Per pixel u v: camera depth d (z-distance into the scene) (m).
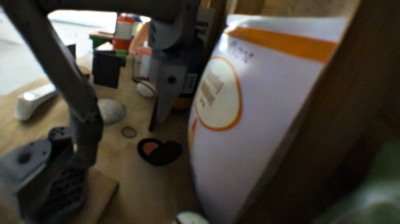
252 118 0.143
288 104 0.123
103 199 0.193
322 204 0.238
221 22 0.918
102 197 0.195
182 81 0.184
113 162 0.265
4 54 3.498
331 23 0.104
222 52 0.222
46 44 0.134
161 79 0.187
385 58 0.183
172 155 0.255
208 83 0.227
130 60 0.823
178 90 0.188
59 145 0.192
